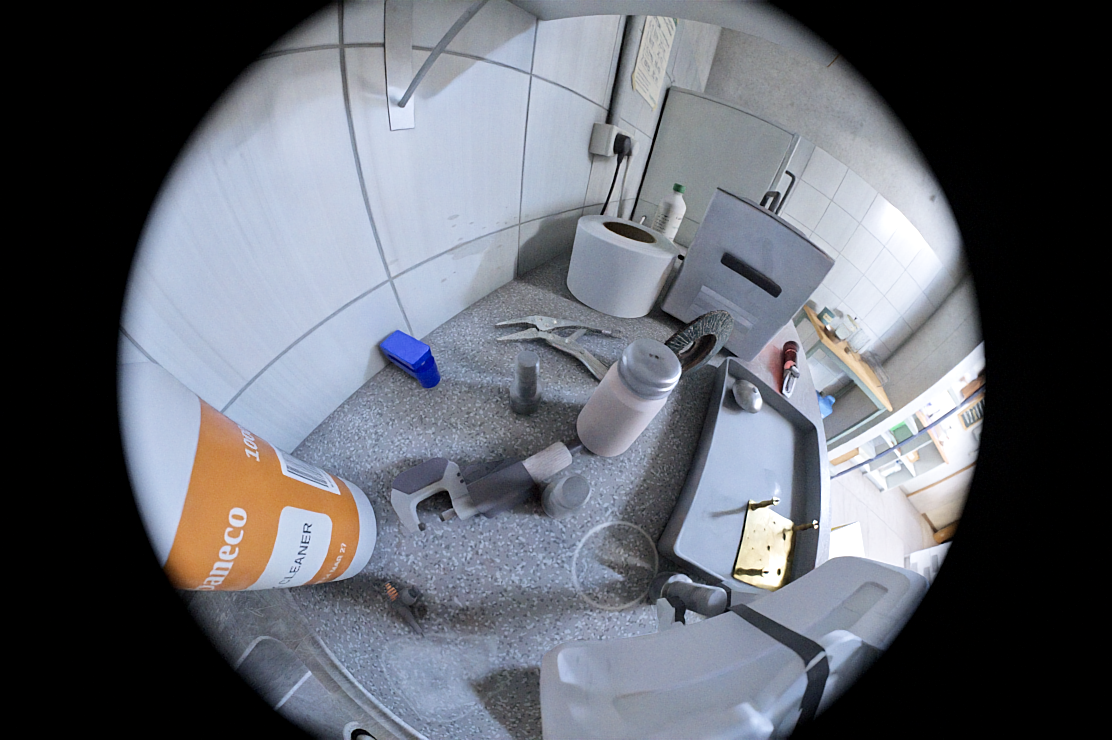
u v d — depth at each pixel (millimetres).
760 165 332
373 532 129
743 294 244
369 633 84
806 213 608
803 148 422
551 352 271
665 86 307
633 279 276
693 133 376
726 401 254
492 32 74
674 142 422
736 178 396
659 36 159
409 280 205
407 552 133
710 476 193
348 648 70
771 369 317
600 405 163
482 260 279
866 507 865
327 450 164
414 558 131
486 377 240
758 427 235
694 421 236
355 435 180
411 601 105
